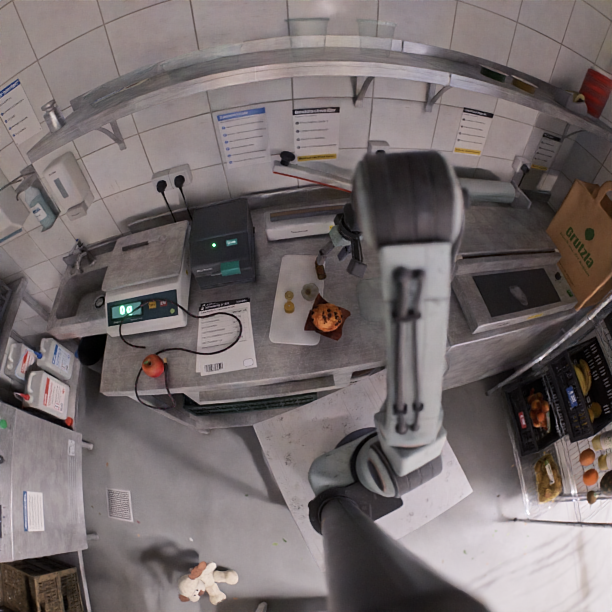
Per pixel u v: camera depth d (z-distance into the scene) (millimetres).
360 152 922
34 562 622
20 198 677
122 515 1144
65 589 614
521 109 726
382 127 838
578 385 796
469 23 473
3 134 451
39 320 1339
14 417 764
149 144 739
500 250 779
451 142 892
